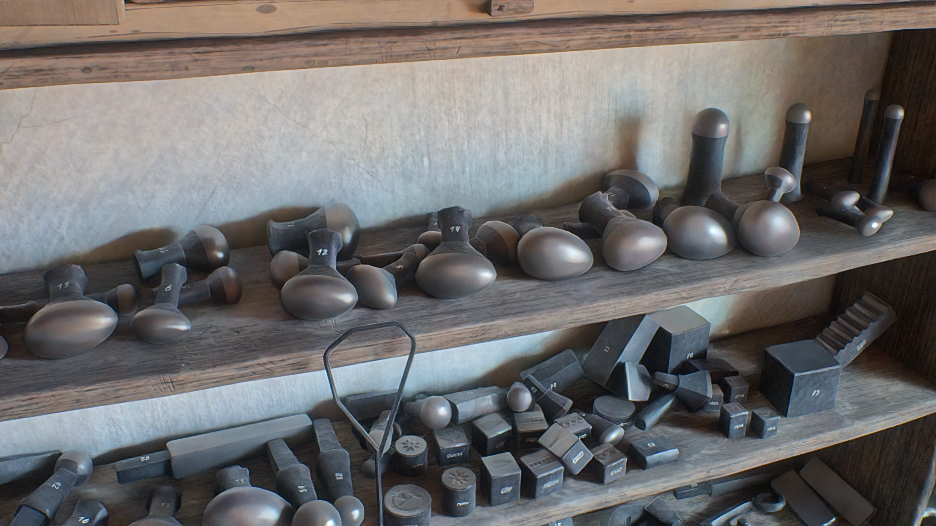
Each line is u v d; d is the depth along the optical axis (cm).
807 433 119.9
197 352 85.4
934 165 123.8
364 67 102.7
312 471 111.9
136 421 111.7
